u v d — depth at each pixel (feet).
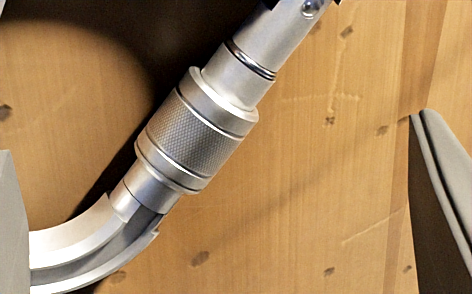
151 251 0.560
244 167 0.544
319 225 0.591
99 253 0.506
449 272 0.320
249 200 0.561
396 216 0.607
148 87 0.493
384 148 0.569
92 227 0.501
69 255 0.498
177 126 0.473
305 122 0.539
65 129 0.492
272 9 0.463
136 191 0.491
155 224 0.503
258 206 0.566
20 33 0.453
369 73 0.532
